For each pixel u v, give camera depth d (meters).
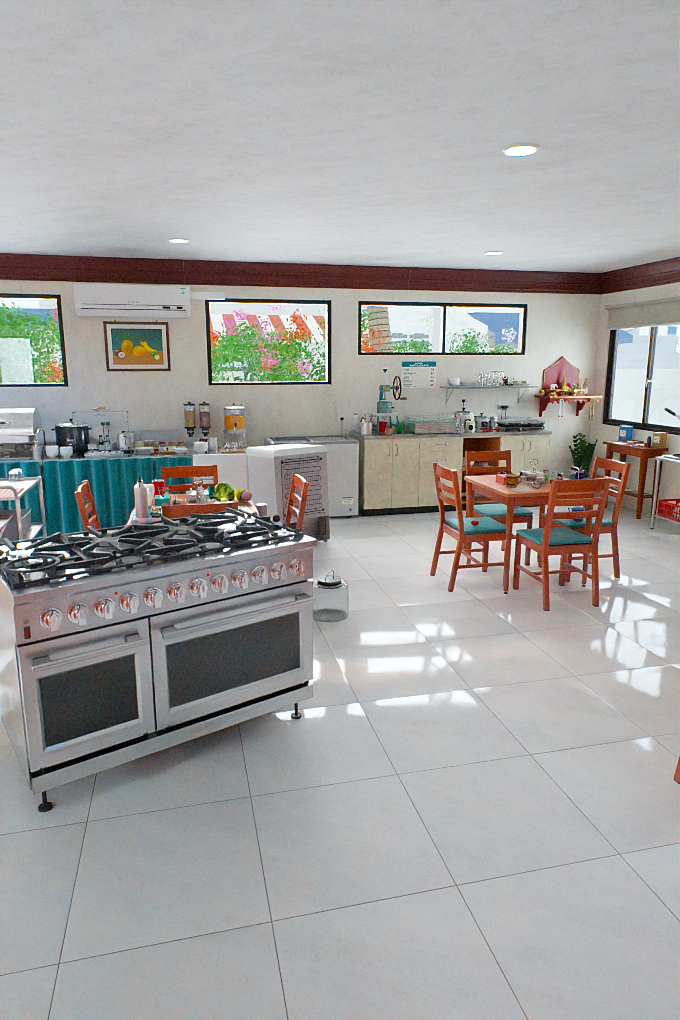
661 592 4.836
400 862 2.239
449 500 4.844
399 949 1.911
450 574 5.243
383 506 7.165
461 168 3.521
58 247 5.971
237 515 3.382
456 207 4.415
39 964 1.868
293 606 2.845
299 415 7.352
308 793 2.595
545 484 4.955
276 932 1.968
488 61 2.266
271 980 1.817
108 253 6.300
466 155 3.298
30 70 2.338
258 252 6.235
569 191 4.007
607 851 2.291
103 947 1.920
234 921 2.006
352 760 2.808
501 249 6.088
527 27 2.038
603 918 2.018
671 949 1.914
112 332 6.727
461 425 7.553
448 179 3.733
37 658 2.315
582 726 3.068
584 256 6.515
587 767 2.761
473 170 3.558
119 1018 1.715
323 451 5.930
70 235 5.399
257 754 2.851
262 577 2.747
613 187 3.919
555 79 2.413
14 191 4.002
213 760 2.809
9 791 2.613
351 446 6.912
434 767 2.759
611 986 1.801
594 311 7.924
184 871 2.202
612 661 3.729
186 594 2.615
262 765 2.774
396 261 6.809
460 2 1.895
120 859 2.256
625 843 2.329
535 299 7.719
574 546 4.507
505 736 2.986
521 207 4.420
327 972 1.840
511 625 4.234
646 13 1.961
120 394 6.872
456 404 7.756
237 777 2.695
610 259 6.715
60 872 2.200
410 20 1.993
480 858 2.257
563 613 4.435
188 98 2.581
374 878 2.171
